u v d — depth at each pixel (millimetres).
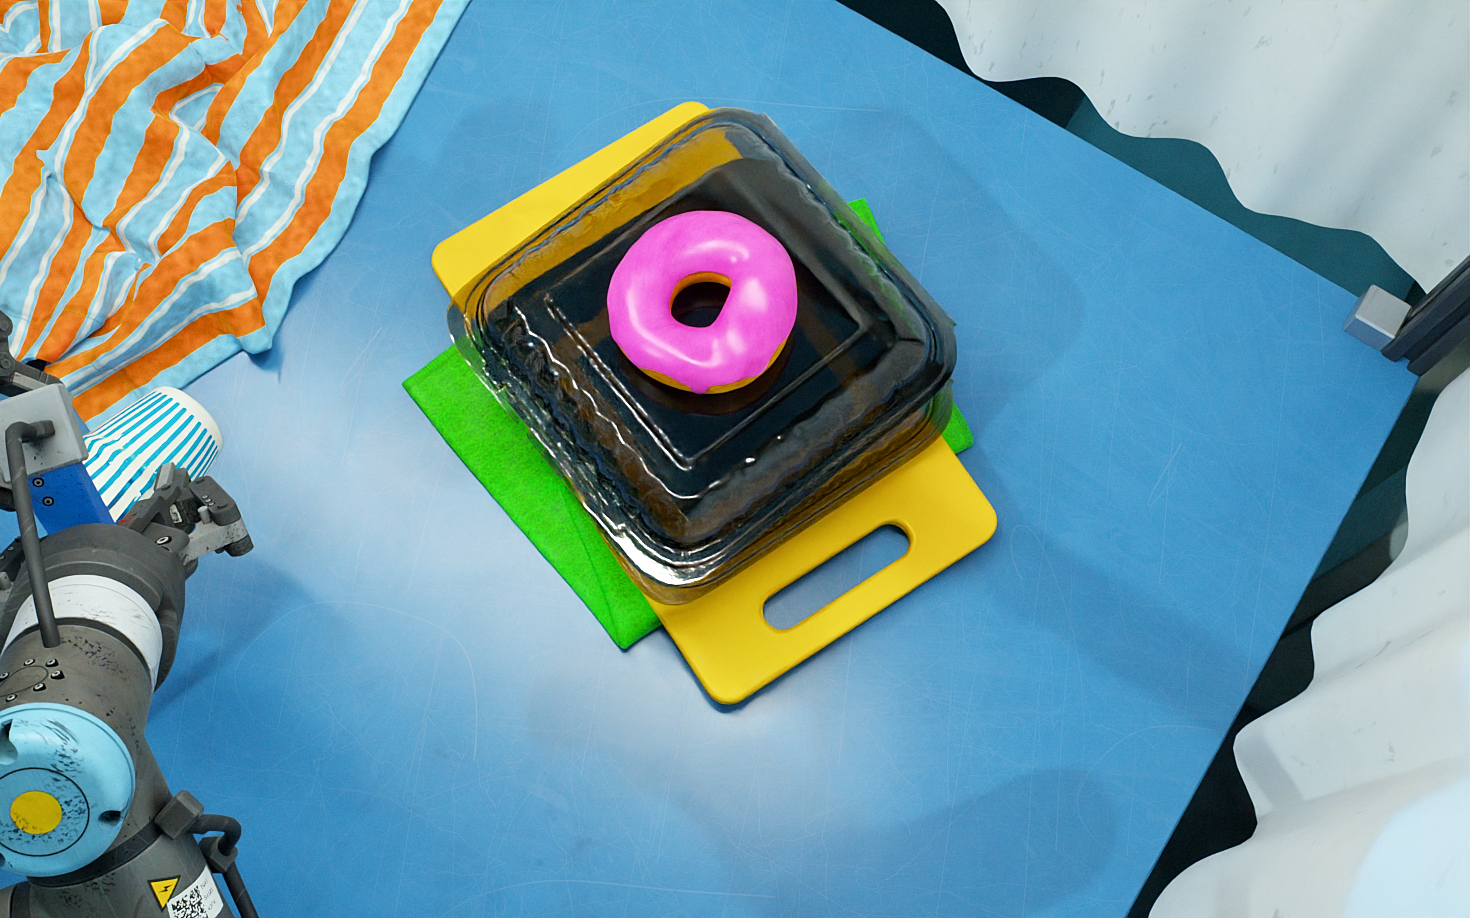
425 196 1172
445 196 1172
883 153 1183
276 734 1076
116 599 736
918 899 1054
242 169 1166
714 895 1053
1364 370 1146
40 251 1132
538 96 1192
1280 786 1016
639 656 1091
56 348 1102
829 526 1088
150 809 674
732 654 1065
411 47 1193
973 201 1174
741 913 1051
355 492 1117
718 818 1065
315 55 1181
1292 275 1163
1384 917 691
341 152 1161
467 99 1191
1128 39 1099
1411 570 948
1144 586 1106
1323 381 1143
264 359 1140
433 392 1128
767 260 946
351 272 1157
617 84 1195
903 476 1097
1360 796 895
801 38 1206
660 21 1208
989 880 1057
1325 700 932
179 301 1101
